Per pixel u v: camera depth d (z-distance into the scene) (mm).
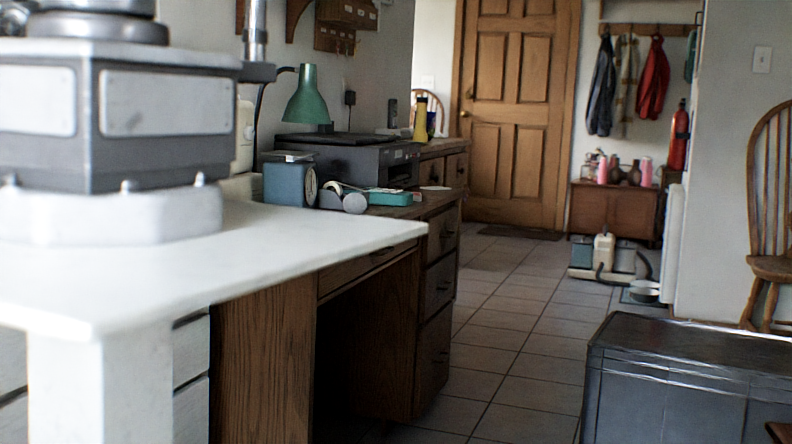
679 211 3831
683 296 3732
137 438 807
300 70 2096
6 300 513
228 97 809
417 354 2408
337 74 3180
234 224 842
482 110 6619
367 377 2441
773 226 3352
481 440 2465
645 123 6227
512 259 5322
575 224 6102
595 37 6261
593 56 6284
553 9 6352
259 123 2597
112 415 772
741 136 3565
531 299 4263
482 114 6624
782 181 3537
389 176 2538
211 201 769
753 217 3351
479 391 2878
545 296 4344
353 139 2341
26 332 1119
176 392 1522
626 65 6060
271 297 1646
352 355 2447
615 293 4493
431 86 6720
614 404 2060
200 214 757
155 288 561
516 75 6495
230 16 2364
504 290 4437
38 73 667
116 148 684
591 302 4261
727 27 3526
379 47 3617
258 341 1669
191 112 761
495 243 5889
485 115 6617
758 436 1923
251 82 925
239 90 2454
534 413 2699
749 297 3385
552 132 6463
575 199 6083
